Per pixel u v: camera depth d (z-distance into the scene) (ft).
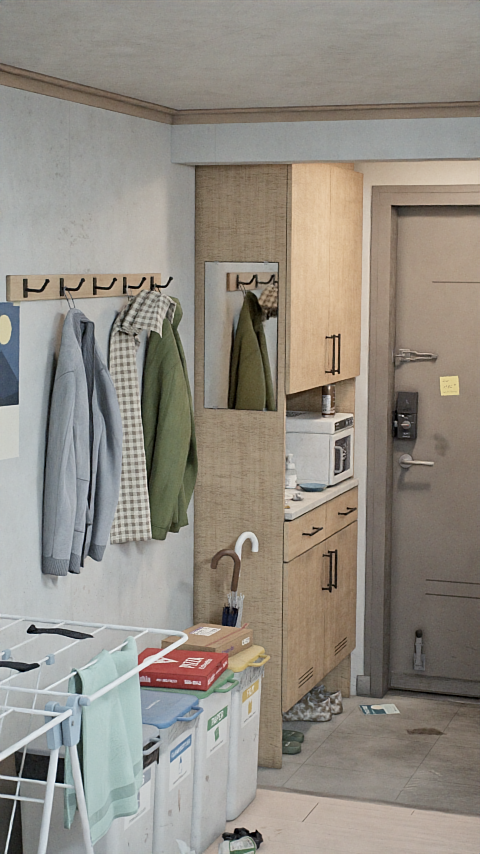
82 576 14.655
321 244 17.832
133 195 15.420
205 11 9.763
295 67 12.538
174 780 13.899
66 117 13.884
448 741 18.462
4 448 13.019
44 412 13.723
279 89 14.145
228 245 16.970
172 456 15.610
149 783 13.302
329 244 18.156
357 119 15.554
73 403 13.467
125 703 11.557
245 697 15.730
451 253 19.714
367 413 19.943
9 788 13.396
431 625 20.324
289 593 17.225
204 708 14.572
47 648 13.996
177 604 17.109
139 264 15.646
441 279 19.794
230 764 15.587
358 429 20.007
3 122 12.754
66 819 10.780
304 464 19.078
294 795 16.462
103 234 14.768
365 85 13.775
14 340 13.105
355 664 20.361
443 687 20.353
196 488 17.409
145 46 11.376
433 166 19.306
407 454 20.187
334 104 15.452
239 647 15.942
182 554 17.189
